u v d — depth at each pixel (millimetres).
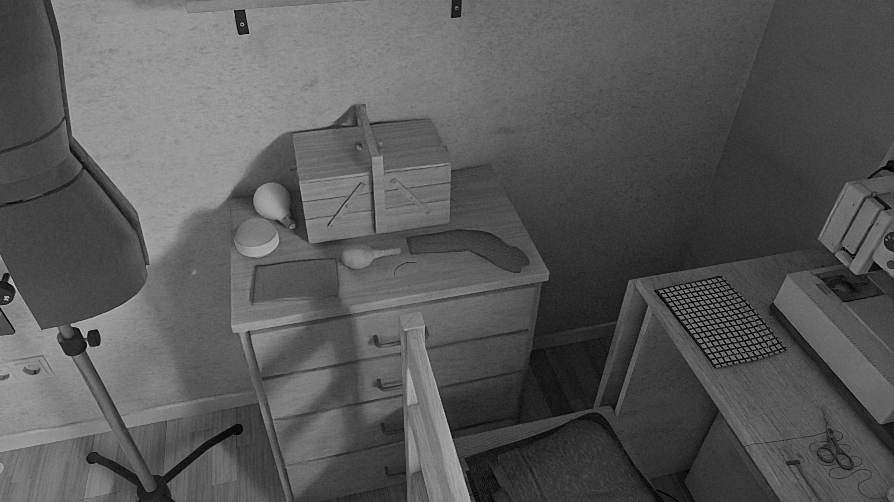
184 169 1394
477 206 1457
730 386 1080
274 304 1215
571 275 1931
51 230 989
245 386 1885
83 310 1084
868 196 1014
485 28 1359
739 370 1106
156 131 1323
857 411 1048
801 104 1462
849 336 1043
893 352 1020
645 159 1708
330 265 1293
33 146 914
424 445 1081
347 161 1290
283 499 1703
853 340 1036
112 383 1745
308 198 1265
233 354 1789
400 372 1372
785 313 1169
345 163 1285
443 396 1466
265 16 1232
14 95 845
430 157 1307
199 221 1487
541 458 1126
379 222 1329
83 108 1257
